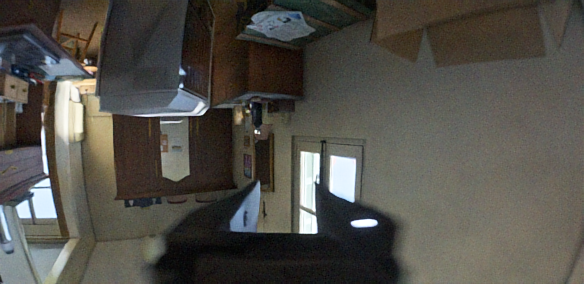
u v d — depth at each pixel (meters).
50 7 0.690
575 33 0.302
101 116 2.405
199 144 2.775
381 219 0.077
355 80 1.308
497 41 0.268
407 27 0.240
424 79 0.936
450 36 0.342
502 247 0.604
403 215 1.052
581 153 0.346
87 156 2.357
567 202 0.385
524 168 0.560
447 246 0.830
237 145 3.056
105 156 2.522
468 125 0.771
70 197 1.774
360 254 0.055
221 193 3.598
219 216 0.081
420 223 0.965
